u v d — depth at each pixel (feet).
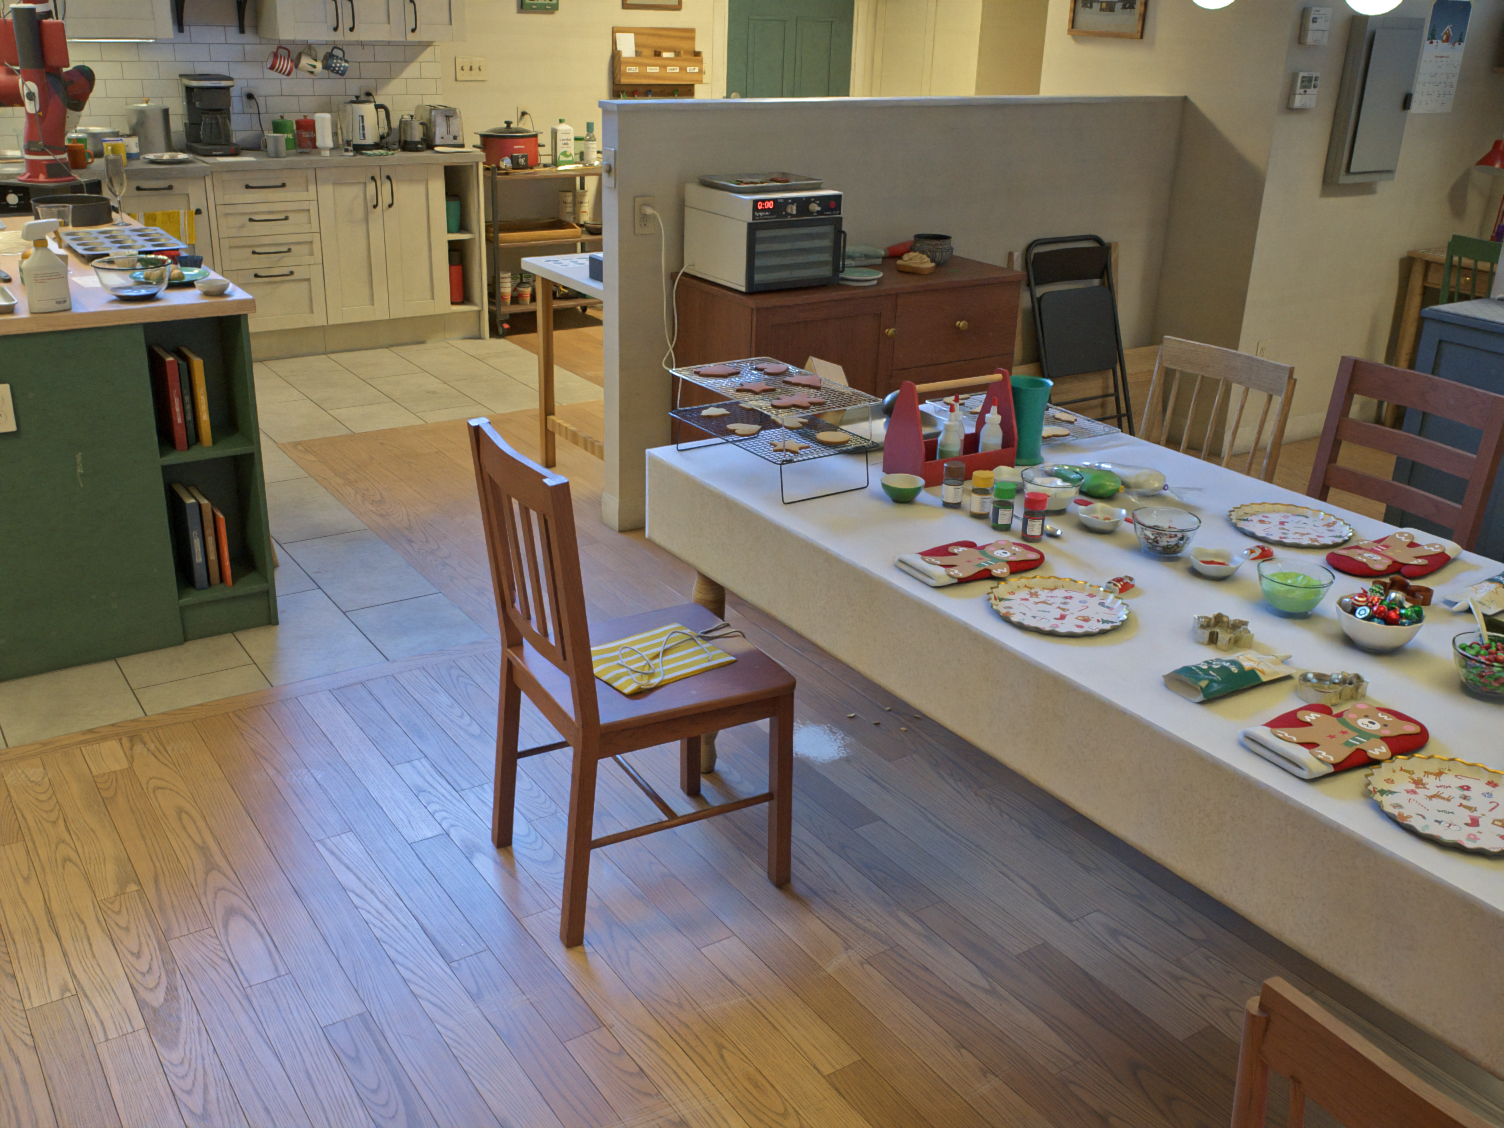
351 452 17.558
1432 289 20.093
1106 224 17.997
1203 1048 8.042
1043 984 8.518
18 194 18.434
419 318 22.744
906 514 8.817
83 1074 7.561
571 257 16.675
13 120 19.843
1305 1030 3.989
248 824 9.829
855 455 9.907
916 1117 7.474
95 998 8.120
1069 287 17.996
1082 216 17.712
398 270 22.070
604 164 13.981
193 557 12.338
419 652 12.422
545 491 7.629
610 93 24.752
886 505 8.960
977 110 16.215
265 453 17.409
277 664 12.114
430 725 11.216
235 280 20.747
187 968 8.391
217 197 20.232
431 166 21.822
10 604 11.491
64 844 9.530
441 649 12.492
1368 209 18.636
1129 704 6.531
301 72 21.769
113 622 12.004
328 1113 7.360
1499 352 13.297
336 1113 7.362
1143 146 17.909
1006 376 9.545
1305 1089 4.024
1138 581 7.924
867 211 15.810
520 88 23.812
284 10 20.312
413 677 11.975
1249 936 9.026
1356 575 8.119
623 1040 7.943
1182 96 17.973
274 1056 7.734
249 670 11.993
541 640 8.428
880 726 11.450
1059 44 19.597
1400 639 7.016
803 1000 8.311
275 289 21.137
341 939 8.692
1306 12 16.632
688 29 25.140
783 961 8.637
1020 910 9.202
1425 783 5.948
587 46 24.232
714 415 9.592
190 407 12.033
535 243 23.159
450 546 14.764
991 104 16.271
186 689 11.639
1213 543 8.524
